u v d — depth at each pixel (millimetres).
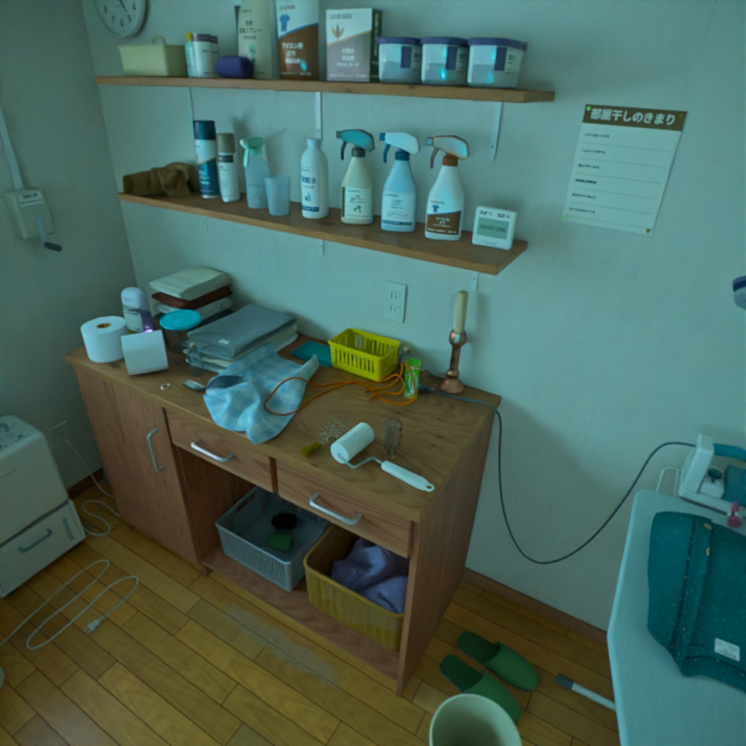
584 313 1211
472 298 1346
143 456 1596
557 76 1028
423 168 1260
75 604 1690
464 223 1268
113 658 1538
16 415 1807
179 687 1473
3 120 1494
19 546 1657
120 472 1743
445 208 1143
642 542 1008
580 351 1256
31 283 1724
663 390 1192
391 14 1139
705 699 744
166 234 1867
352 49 1112
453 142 1083
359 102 1270
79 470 2105
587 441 1352
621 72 970
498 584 1752
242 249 1701
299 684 1494
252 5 1184
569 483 1438
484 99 906
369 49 1094
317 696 1466
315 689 1483
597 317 1199
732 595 843
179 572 1819
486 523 1669
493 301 1319
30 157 1605
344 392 1417
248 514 1854
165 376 1461
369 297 1517
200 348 1469
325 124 1345
